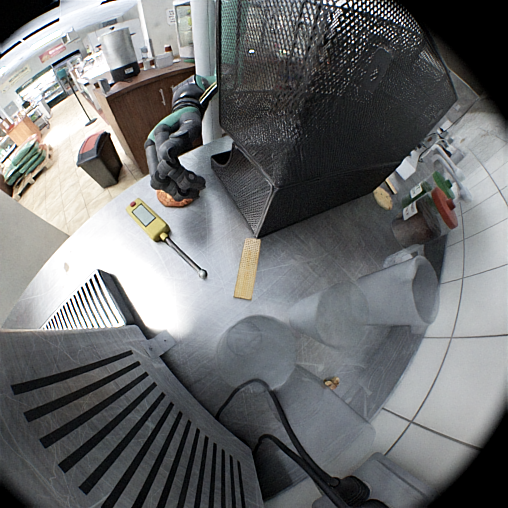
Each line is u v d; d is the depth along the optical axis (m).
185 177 0.189
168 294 0.273
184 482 0.064
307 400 0.223
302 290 0.278
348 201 0.327
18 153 1.068
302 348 0.251
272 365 0.243
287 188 0.173
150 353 0.205
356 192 0.295
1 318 0.285
